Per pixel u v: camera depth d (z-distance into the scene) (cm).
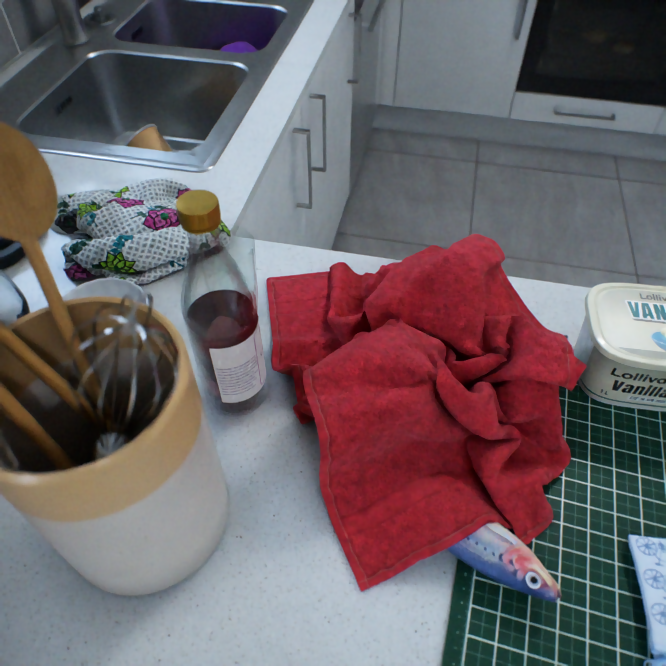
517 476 56.4
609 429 64.1
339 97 165.6
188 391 40.9
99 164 97.5
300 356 69.6
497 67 236.0
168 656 49.7
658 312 63.3
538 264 211.7
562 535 56.4
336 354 58.5
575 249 217.1
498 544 52.1
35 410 48.5
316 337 71.9
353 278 78.6
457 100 249.7
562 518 57.5
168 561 49.0
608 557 55.0
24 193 38.1
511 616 51.6
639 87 230.5
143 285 78.9
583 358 66.2
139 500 40.4
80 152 99.2
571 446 62.7
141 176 95.3
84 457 56.9
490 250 63.3
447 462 60.1
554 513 57.8
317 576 54.1
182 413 40.2
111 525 41.0
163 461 39.9
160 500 42.3
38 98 111.4
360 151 227.2
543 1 215.0
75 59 122.2
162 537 45.8
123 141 136.4
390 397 54.5
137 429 59.1
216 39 149.9
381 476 58.0
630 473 60.7
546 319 75.2
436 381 55.2
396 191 240.1
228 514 57.2
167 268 79.1
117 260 76.8
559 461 60.3
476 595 52.7
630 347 60.1
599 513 57.8
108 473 36.4
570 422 64.7
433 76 244.1
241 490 59.6
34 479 35.2
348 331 68.2
